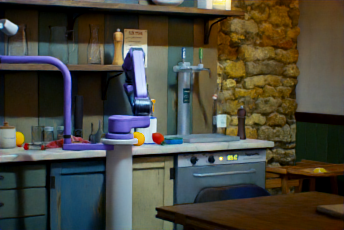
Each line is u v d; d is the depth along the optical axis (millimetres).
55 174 3984
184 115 4818
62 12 4479
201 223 2794
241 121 4797
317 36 5382
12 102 4353
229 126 5258
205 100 5050
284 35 5478
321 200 3213
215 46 5066
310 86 5448
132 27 4731
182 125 4822
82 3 4265
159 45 4838
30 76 4401
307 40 5458
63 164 4004
